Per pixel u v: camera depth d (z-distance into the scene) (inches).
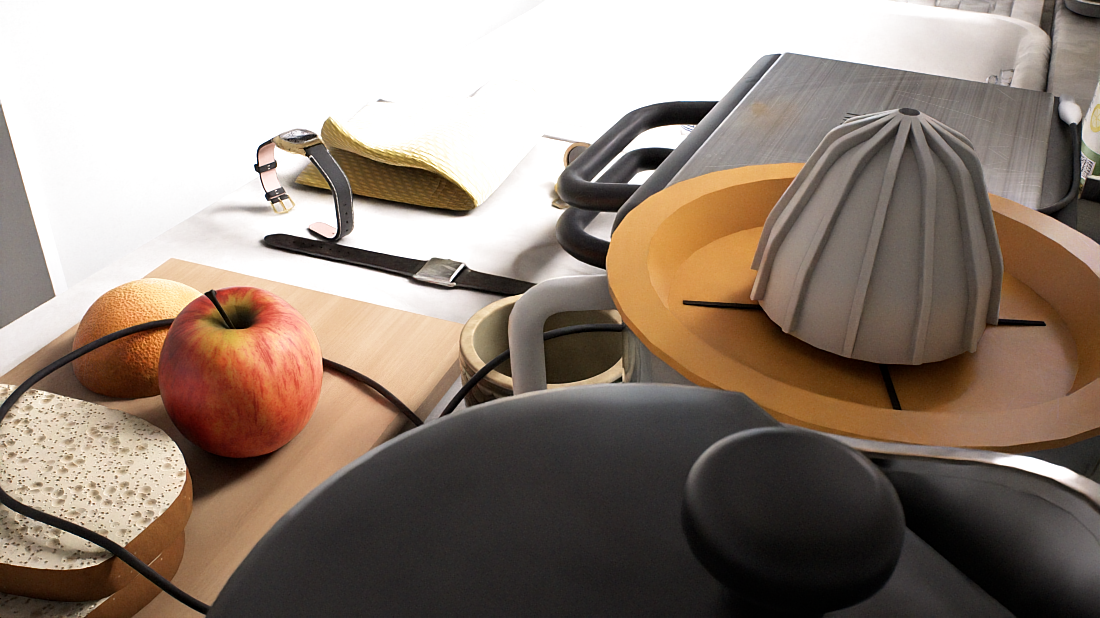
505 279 24.13
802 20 47.12
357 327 21.09
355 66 64.47
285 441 17.30
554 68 39.07
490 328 18.60
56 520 14.04
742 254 14.27
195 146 58.48
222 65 57.73
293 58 60.94
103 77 53.05
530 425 5.95
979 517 6.42
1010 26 43.48
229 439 16.52
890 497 4.30
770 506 4.21
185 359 16.22
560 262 25.14
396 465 5.69
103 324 18.89
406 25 66.16
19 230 55.70
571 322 19.09
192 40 55.84
